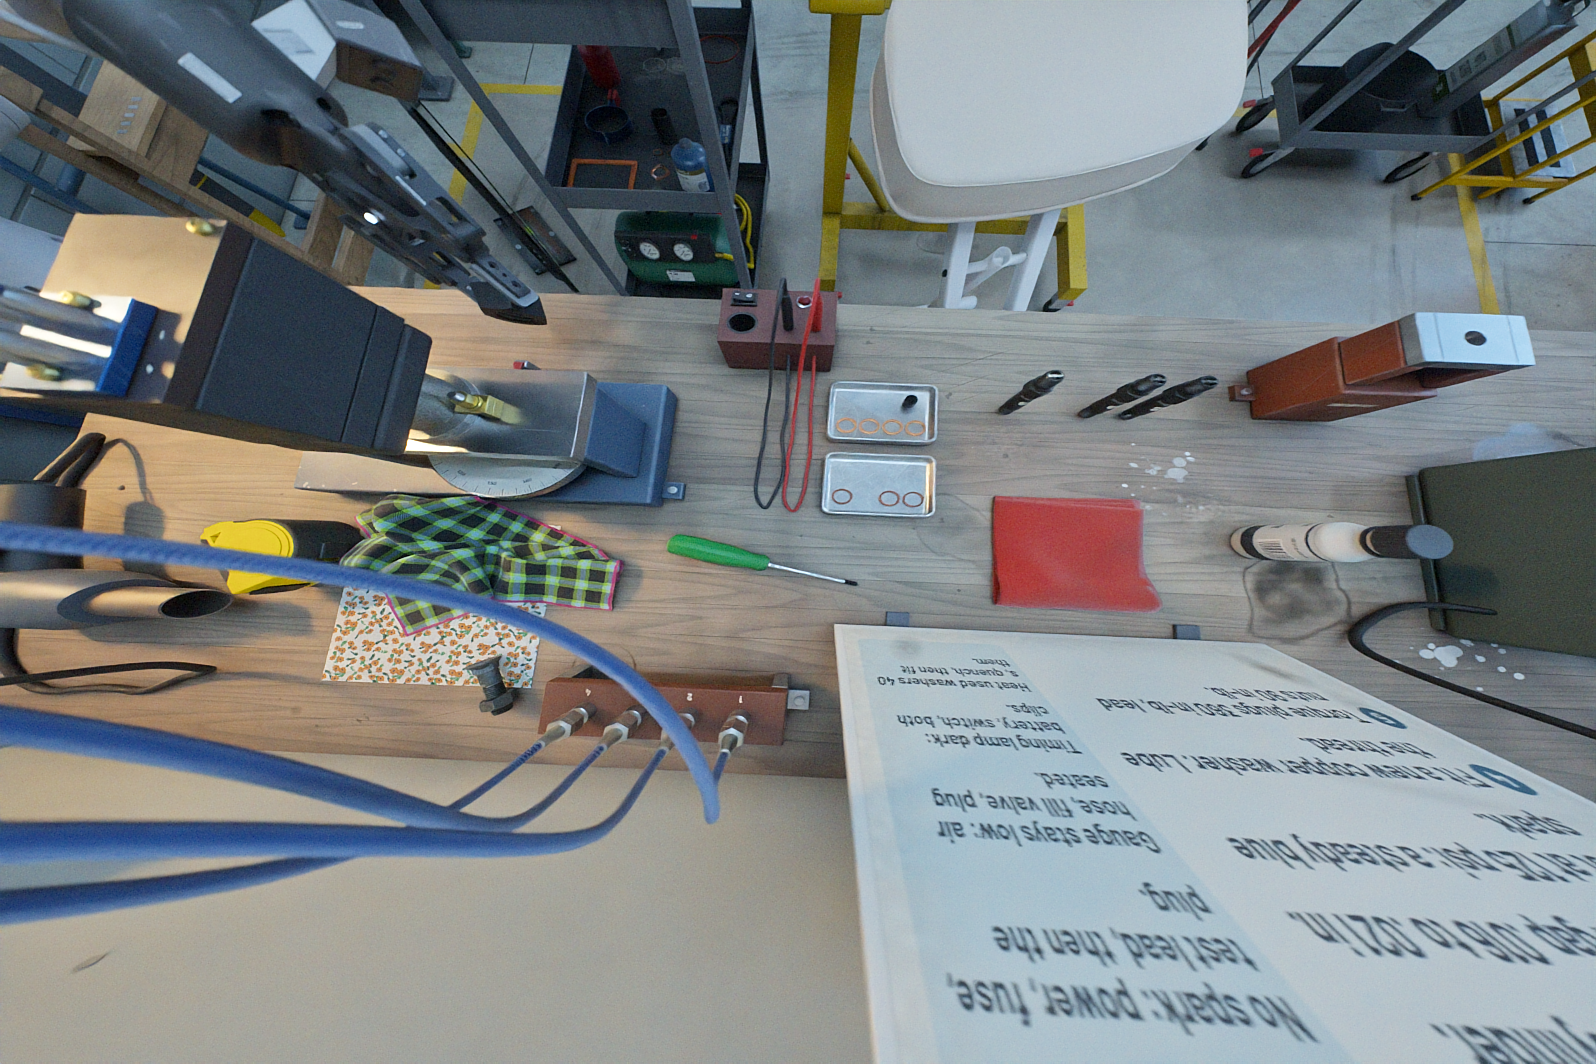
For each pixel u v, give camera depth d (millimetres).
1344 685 258
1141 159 524
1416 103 1320
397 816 102
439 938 173
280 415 145
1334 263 1384
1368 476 341
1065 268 1224
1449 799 176
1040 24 448
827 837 242
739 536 334
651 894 198
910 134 477
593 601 318
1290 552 291
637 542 334
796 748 307
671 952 171
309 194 1442
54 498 303
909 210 557
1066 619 322
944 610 324
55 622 269
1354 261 1385
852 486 337
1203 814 164
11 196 952
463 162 875
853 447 347
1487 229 1404
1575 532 263
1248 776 184
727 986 159
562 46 1550
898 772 178
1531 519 279
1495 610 291
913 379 357
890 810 160
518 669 316
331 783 91
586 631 322
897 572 329
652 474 313
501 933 176
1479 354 251
